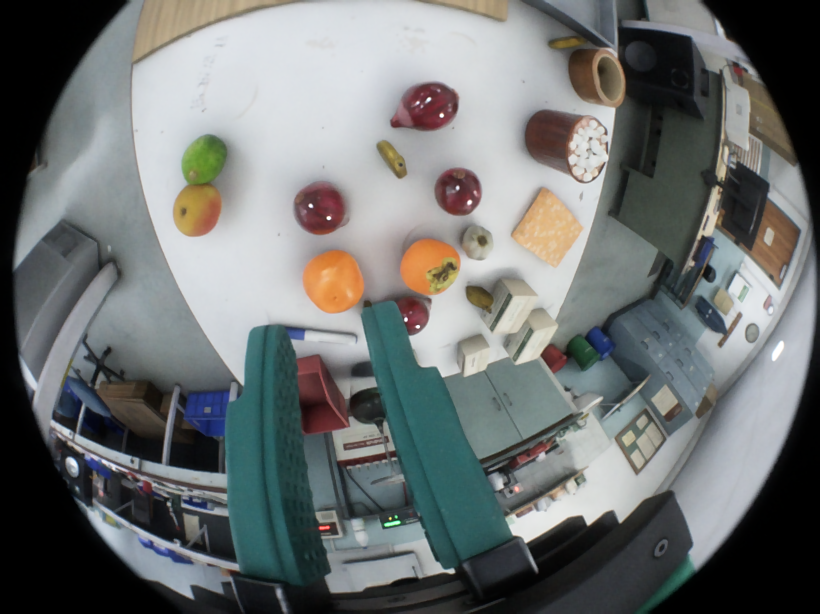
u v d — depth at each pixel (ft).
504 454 4.576
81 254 1.408
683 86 1.374
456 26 0.622
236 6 0.311
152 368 3.692
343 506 4.771
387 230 1.092
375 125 0.818
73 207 1.166
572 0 0.502
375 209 1.020
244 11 0.350
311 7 0.450
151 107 0.408
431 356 1.715
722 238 5.115
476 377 6.323
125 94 0.991
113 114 1.025
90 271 1.730
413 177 0.985
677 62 1.183
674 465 3.936
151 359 3.562
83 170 1.057
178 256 0.809
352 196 0.958
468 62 0.733
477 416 5.433
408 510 4.105
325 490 5.107
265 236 0.929
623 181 4.641
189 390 4.447
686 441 4.424
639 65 1.956
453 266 1.050
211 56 0.424
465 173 0.876
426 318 1.235
